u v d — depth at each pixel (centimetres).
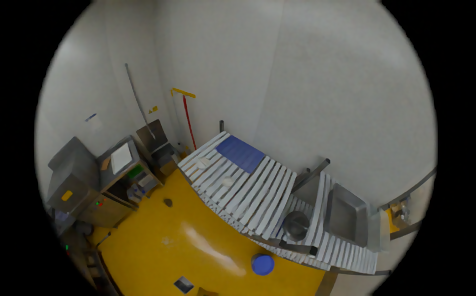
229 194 51.4
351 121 31.5
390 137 17.1
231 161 66.6
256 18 30.0
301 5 15.8
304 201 72.7
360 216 24.5
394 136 15.1
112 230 71.9
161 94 144.5
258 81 52.9
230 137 82.0
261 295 51.8
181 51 71.2
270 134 68.4
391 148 17.5
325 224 26.8
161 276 55.0
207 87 79.6
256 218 43.3
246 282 70.2
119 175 81.2
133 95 104.3
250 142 84.8
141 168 123.2
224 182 55.4
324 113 39.7
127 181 142.1
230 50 49.6
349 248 16.5
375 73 13.6
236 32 40.2
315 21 18.1
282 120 57.5
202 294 45.8
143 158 165.5
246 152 73.6
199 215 142.0
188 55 69.8
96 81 46.7
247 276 77.8
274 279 71.1
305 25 21.8
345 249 17.2
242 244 115.7
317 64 30.0
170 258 81.9
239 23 35.6
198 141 152.6
